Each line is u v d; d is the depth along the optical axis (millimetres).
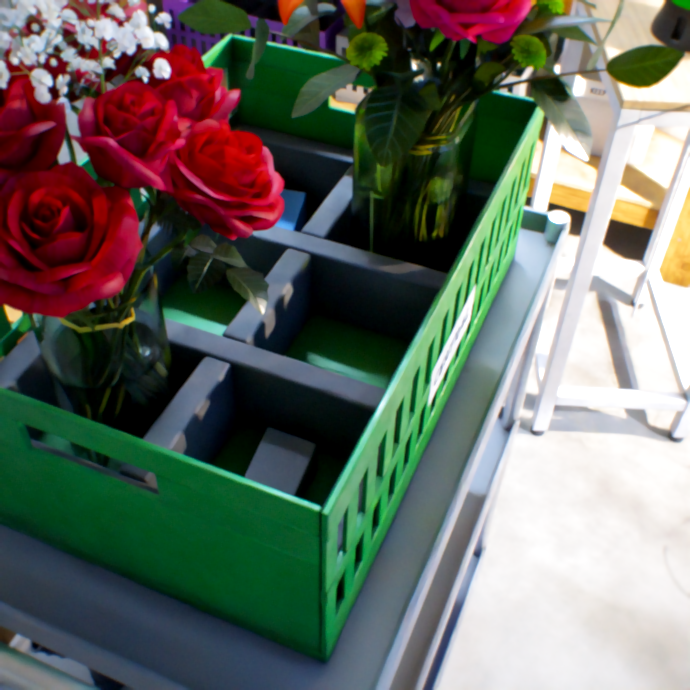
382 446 616
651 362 2063
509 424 1256
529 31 711
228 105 591
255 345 777
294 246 855
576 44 1711
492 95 873
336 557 569
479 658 1535
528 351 1147
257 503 532
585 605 1610
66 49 518
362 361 860
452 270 669
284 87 970
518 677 1511
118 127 489
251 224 563
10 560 710
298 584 581
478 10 621
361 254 846
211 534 584
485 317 917
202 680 640
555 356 1717
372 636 666
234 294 929
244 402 772
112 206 499
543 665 1527
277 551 562
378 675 643
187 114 586
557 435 1900
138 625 670
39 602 683
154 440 678
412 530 734
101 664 642
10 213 471
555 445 1880
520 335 874
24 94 479
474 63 701
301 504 514
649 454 1865
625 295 2235
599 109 2252
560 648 1550
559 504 1771
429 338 643
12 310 1242
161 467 551
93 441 566
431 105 671
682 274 2235
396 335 876
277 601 611
